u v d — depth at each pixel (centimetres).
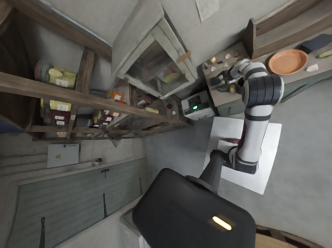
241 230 5.0
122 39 38.7
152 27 25.8
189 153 153.5
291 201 72.6
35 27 32.6
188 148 155.5
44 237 75.7
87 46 43.2
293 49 37.3
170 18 40.0
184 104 111.2
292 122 78.8
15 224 66.2
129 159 189.4
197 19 43.1
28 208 73.9
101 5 32.4
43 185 88.3
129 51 32.5
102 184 139.7
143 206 8.0
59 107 41.2
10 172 71.2
